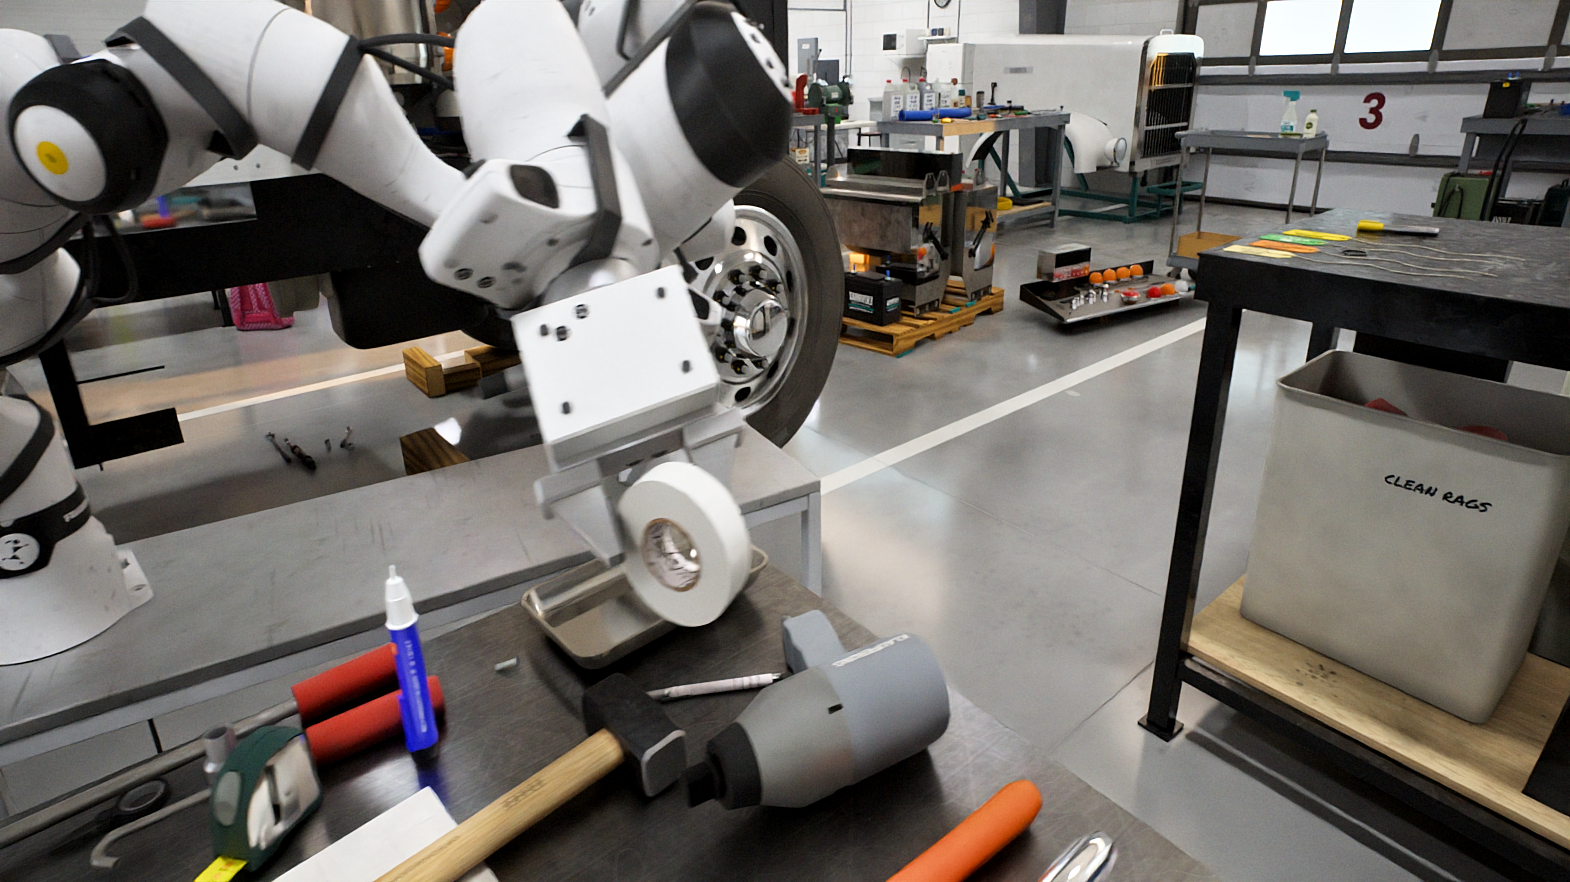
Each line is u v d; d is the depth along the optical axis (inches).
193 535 45.99
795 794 24.36
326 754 27.27
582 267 17.35
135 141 27.32
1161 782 73.09
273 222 99.17
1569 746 64.36
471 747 28.37
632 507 16.51
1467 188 221.28
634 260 18.21
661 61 20.32
